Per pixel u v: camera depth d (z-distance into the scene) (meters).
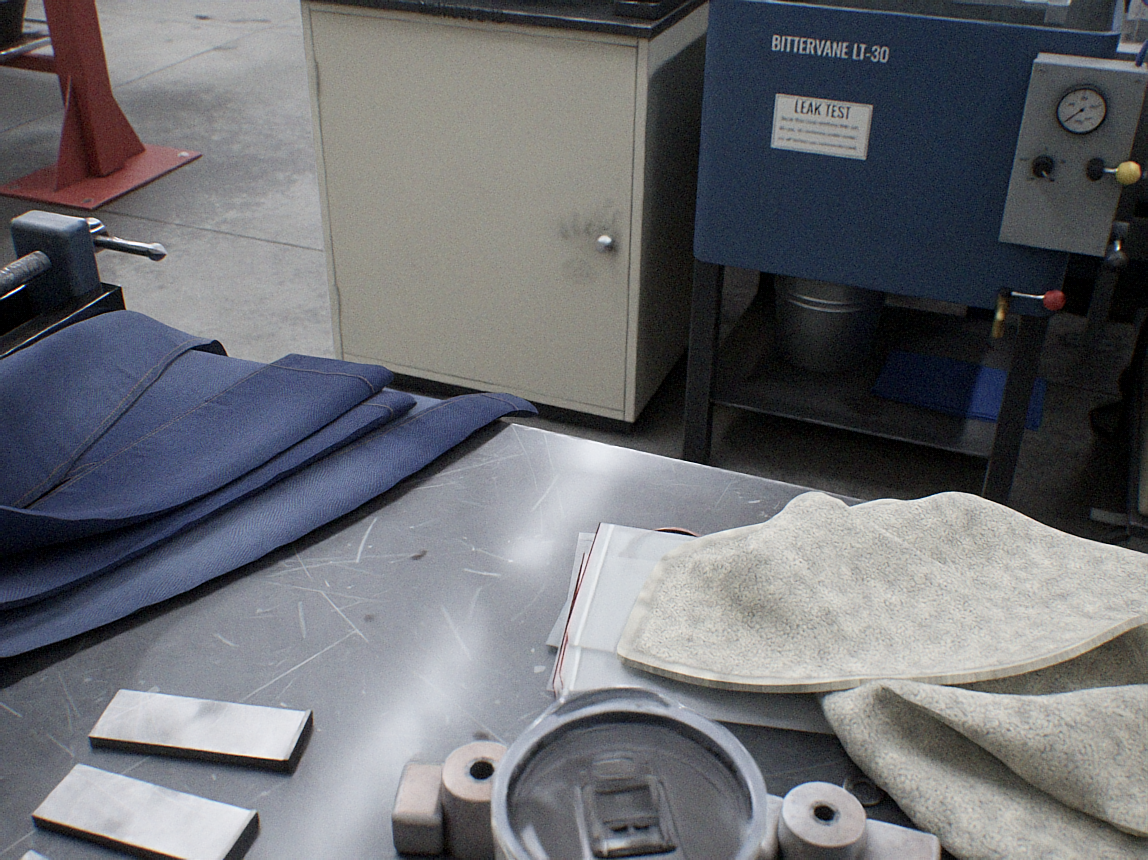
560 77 2.125
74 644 0.608
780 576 0.601
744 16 1.921
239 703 0.574
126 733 0.549
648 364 2.423
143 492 0.687
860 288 2.279
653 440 2.451
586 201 2.219
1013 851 0.486
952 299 2.013
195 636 0.614
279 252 3.214
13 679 0.586
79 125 3.557
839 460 2.396
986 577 0.653
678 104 2.261
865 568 0.621
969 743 0.546
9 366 0.703
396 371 2.569
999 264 1.957
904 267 2.017
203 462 0.717
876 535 0.632
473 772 0.504
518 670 0.595
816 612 0.589
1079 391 2.638
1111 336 2.860
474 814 0.486
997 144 1.872
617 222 2.216
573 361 2.393
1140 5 2.770
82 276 0.825
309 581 0.651
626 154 2.148
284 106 4.278
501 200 2.283
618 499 0.719
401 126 2.287
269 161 3.802
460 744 0.554
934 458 2.406
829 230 2.035
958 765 0.533
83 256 0.822
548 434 0.779
